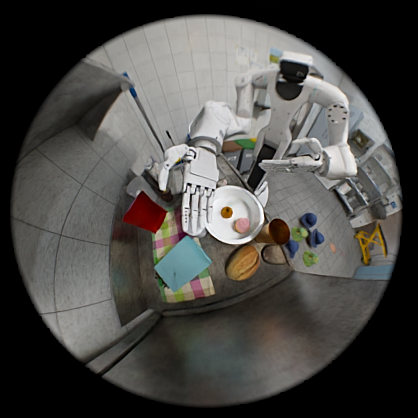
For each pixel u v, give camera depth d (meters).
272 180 1.518
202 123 0.130
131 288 0.226
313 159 0.119
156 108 0.604
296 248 0.733
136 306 0.197
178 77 0.380
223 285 0.268
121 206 0.337
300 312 0.081
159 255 0.340
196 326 0.162
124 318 0.128
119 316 0.119
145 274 0.306
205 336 0.119
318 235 0.742
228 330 0.125
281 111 0.214
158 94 0.479
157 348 0.075
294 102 0.143
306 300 0.097
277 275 0.254
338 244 0.722
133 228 0.381
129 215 0.239
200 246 0.343
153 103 0.544
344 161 0.070
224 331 0.125
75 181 0.133
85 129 0.125
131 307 0.177
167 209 0.439
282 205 1.262
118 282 0.191
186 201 0.159
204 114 0.122
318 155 0.106
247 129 0.314
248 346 0.065
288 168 0.178
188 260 0.269
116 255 0.235
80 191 0.153
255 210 0.342
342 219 0.866
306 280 0.156
